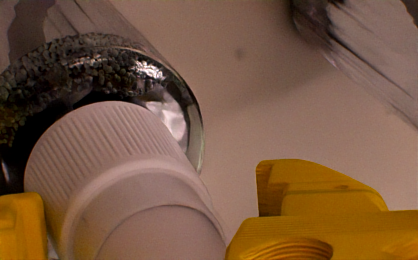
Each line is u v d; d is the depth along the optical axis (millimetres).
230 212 273
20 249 140
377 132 279
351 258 77
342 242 80
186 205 144
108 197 146
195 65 252
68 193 150
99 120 158
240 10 250
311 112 269
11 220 136
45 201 155
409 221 86
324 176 139
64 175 152
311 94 267
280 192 139
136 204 142
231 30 251
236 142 265
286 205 130
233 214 273
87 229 145
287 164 147
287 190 135
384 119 278
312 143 273
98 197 147
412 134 283
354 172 281
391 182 287
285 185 138
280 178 140
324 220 90
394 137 281
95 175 148
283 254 82
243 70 257
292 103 266
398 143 283
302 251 82
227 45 253
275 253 82
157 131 159
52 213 152
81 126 158
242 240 82
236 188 270
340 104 271
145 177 148
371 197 130
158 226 139
